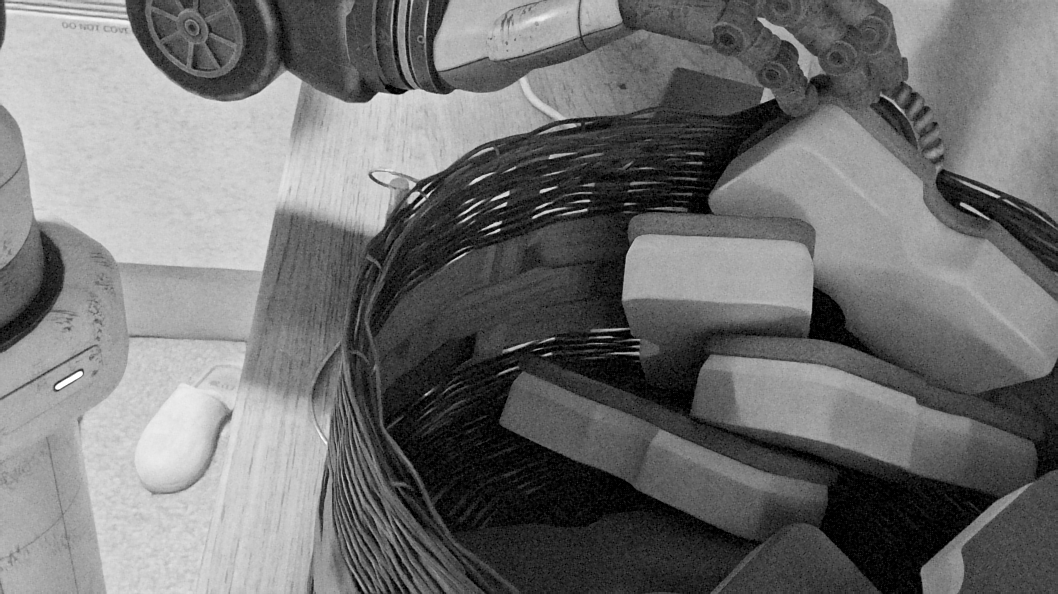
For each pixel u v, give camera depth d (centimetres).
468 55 45.3
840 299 49.6
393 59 46.8
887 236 45.0
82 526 87.7
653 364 53.2
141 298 181.1
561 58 43.7
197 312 183.5
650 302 44.8
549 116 85.5
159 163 157.7
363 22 46.0
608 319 58.7
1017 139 75.4
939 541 57.8
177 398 166.8
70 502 84.6
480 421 59.2
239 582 51.3
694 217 45.0
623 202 53.3
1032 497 40.0
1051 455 51.5
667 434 48.4
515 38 43.7
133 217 163.0
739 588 40.1
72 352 72.9
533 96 86.6
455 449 57.9
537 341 58.1
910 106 48.7
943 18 86.8
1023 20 75.7
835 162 43.8
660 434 48.5
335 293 67.2
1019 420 48.0
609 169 51.7
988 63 79.7
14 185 67.3
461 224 47.8
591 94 89.2
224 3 46.6
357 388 35.1
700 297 44.0
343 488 36.2
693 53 96.6
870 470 50.5
